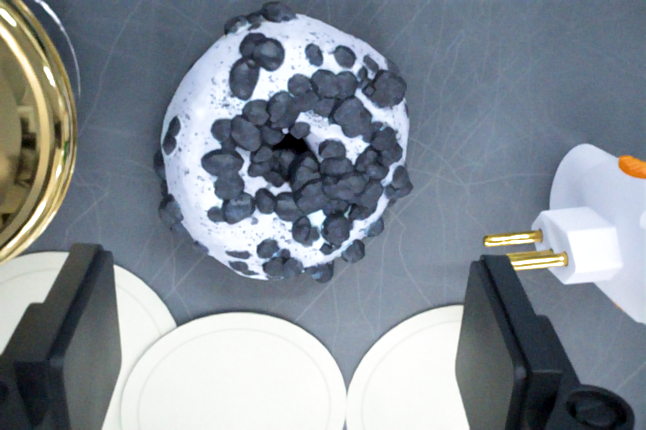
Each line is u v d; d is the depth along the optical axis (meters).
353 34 0.246
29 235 0.187
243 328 0.274
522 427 0.125
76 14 0.232
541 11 0.251
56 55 0.177
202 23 0.238
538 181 0.272
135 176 0.252
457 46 0.251
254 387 0.283
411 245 0.274
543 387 0.123
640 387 0.310
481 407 0.144
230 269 0.268
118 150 0.248
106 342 0.150
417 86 0.254
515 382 0.124
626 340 0.301
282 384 0.285
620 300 0.231
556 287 0.288
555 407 0.118
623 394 0.310
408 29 0.247
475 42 0.252
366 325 0.283
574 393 0.122
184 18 0.237
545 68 0.258
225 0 0.237
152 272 0.264
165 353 0.273
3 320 0.262
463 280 0.282
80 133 0.245
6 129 0.176
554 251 0.235
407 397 0.295
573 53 0.257
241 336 0.275
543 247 0.244
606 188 0.236
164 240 0.261
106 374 0.151
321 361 0.284
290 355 0.281
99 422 0.146
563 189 0.262
